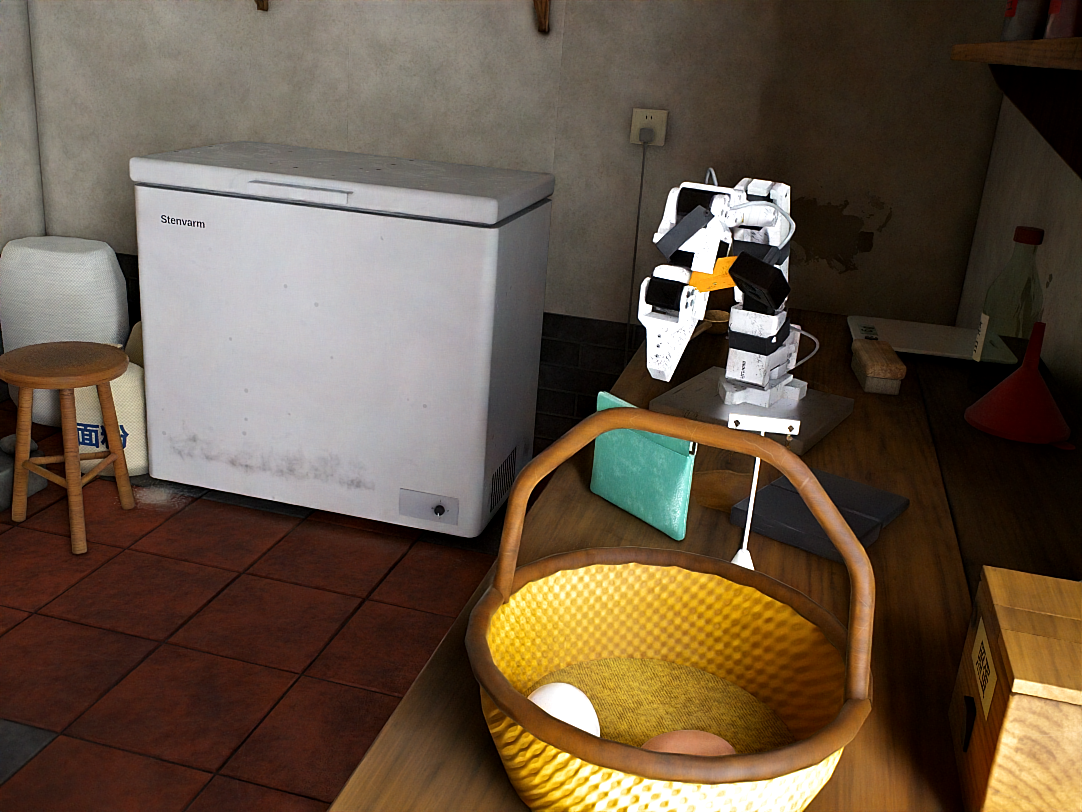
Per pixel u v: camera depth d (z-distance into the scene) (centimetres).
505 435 264.7
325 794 173.6
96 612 219.7
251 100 303.3
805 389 123.4
